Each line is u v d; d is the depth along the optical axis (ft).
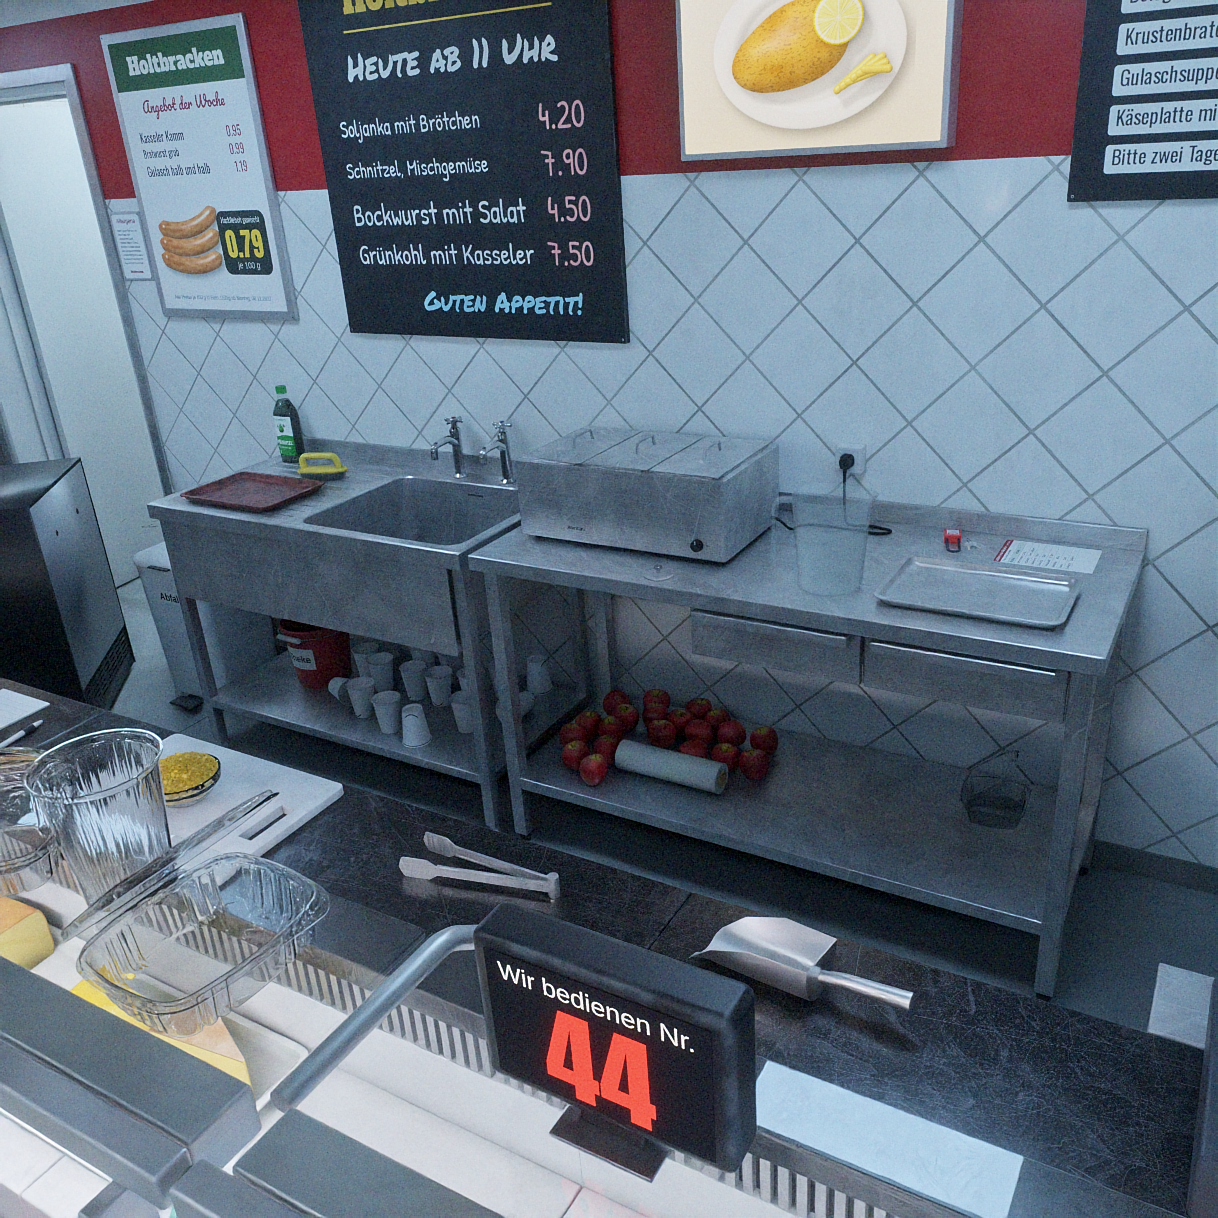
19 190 14.637
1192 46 6.778
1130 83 7.013
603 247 9.360
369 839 5.260
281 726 11.297
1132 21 6.884
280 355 11.922
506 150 9.475
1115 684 8.460
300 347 11.723
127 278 12.664
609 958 2.233
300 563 10.071
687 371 9.489
